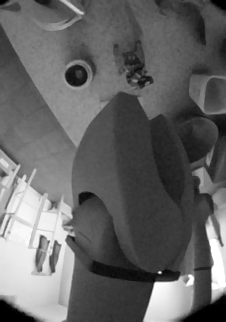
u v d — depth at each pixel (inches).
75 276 2.29
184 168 3.28
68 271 80.25
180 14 4.03
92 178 2.93
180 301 39.17
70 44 6.07
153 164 2.54
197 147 9.97
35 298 44.92
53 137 55.29
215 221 20.84
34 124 50.44
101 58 6.77
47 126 51.24
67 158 64.36
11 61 31.05
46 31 5.28
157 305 42.73
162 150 3.97
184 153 3.70
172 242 2.24
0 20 3.88
